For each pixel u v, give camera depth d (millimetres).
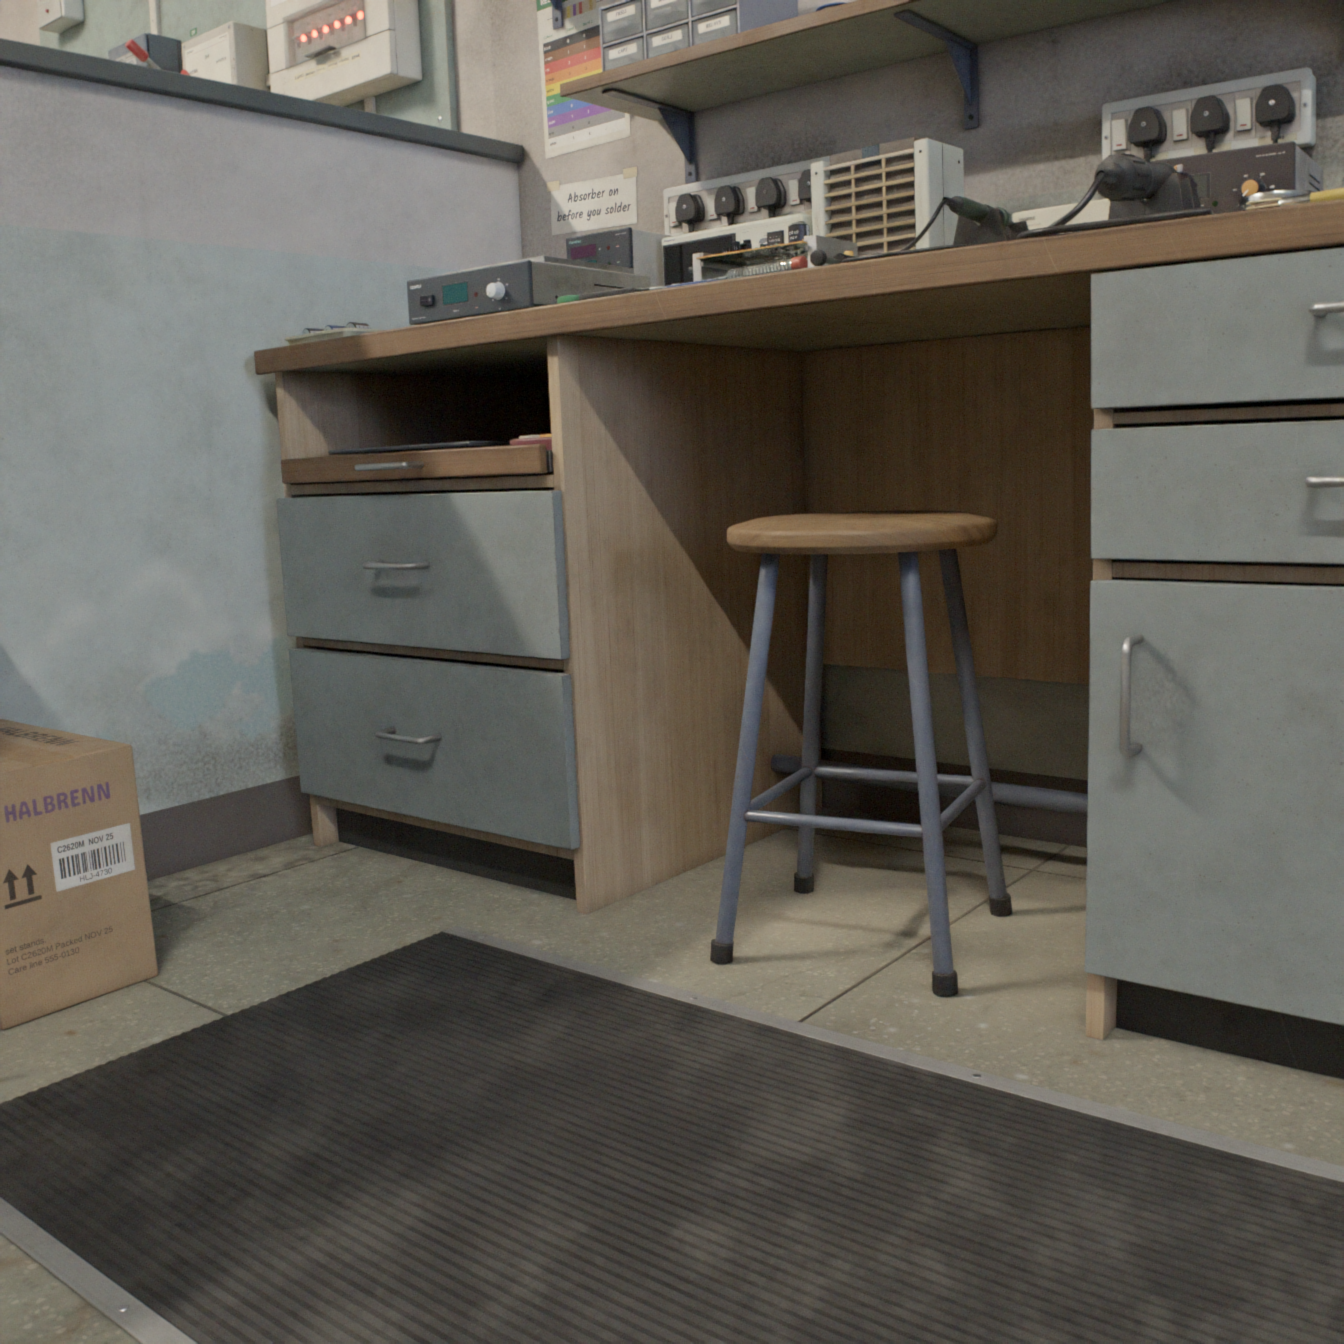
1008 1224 956
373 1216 1001
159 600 1863
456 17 2390
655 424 1714
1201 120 1558
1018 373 1761
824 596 1602
